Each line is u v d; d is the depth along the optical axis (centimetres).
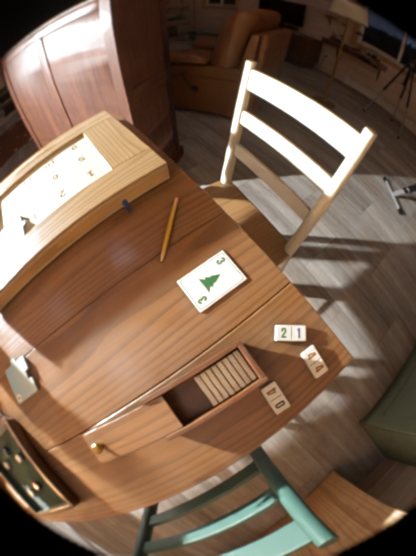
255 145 153.5
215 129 159.8
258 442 28.3
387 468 67.5
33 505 14.9
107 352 32.6
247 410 30.2
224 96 142.8
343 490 58.5
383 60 145.9
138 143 42.7
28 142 167.8
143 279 37.1
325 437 87.4
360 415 90.6
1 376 28.7
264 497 25.8
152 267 37.9
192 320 35.0
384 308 111.8
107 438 24.4
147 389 31.0
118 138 43.7
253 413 30.1
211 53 117.2
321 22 158.5
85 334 33.4
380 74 171.7
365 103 210.7
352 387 96.6
